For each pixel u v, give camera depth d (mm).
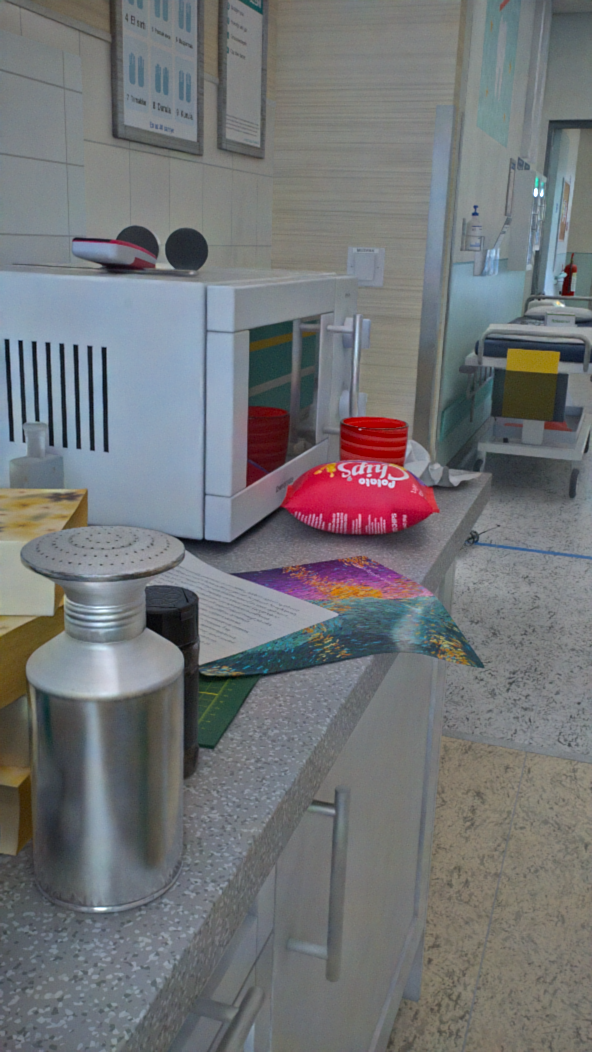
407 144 2161
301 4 2157
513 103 5883
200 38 1806
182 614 564
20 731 525
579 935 1847
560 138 7535
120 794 462
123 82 1566
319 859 899
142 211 1698
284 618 842
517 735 2579
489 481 1400
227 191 2033
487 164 5240
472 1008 1663
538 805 2264
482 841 2120
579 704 2768
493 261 5468
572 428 5564
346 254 2263
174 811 490
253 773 606
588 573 3876
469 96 4496
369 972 1224
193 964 471
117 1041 405
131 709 452
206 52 1864
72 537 464
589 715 2705
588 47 7191
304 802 632
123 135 1585
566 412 5976
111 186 1591
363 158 2198
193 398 978
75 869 472
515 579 3774
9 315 1018
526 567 3919
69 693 447
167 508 1019
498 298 6362
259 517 1083
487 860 2056
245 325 974
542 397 4642
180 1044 594
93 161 1531
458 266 4783
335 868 757
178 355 971
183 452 996
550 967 1764
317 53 2172
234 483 998
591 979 1740
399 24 2105
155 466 1010
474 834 2143
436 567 1034
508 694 2811
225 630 812
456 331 4965
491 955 1786
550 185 7640
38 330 1012
